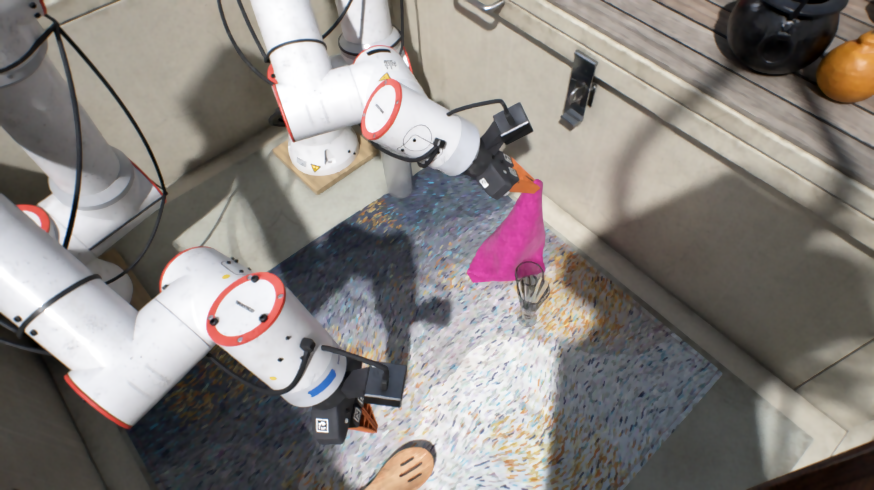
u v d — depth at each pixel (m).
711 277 0.877
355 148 1.146
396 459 0.817
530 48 0.890
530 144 1.049
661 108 0.733
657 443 0.837
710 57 0.701
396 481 0.806
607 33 0.737
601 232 1.039
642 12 0.756
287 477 0.819
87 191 0.805
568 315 0.959
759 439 0.839
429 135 0.671
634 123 0.811
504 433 0.850
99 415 0.880
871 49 0.597
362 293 0.991
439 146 0.672
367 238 1.058
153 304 0.545
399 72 0.709
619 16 0.751
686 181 0.799
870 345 0.719
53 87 0.653
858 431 0.843
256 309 0.495
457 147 0.700
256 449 0.844
